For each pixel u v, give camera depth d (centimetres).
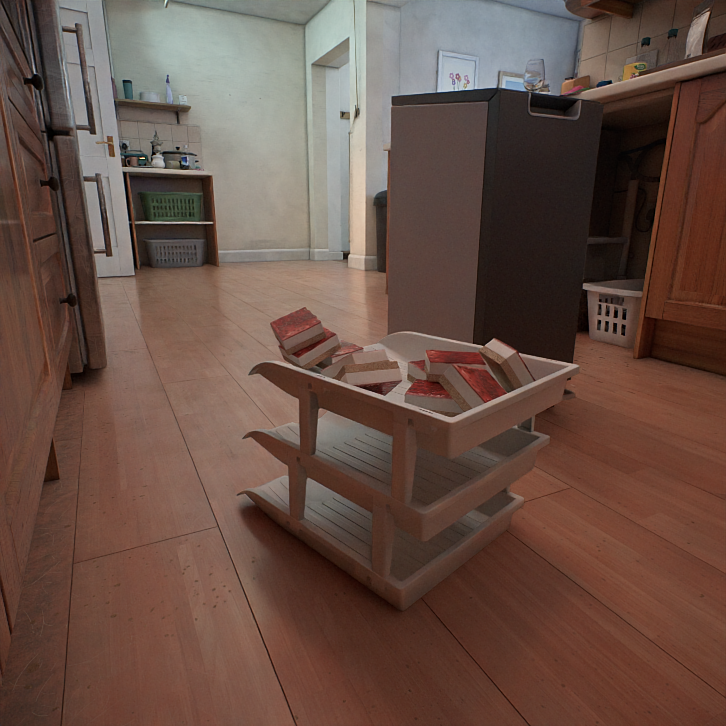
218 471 97.9
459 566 71.1
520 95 99.4
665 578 69.3
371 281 399.4
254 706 50.9
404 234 133.9
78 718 49.8
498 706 51.0
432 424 51.3
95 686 53.1
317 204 580.5
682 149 156.2
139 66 486.4
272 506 77.6
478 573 70.0
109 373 159.6
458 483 70.2
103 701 51.5
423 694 52.2
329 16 489.6
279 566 71.2
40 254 91.7
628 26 228.3
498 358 65.7
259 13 513.4
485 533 72.2
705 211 152.6
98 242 408.3
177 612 62.9
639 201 233.6
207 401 135.4
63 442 110.4
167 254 499.6
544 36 518.2
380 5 432.5
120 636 59.4
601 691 52.7
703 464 101.6
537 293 114.0
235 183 550.3
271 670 54.9
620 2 221.1
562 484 93.5
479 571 70.4
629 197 232.0
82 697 51.9
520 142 102.1
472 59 485.5
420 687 53.0
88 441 110.9
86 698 51.8
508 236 106.5
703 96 149.4
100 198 186.6
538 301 114.7
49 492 90.4
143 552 74.2
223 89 523.3
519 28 502.9
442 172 116.2
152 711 50.4
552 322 118.3
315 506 85.3
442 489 68.7
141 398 137.5
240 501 87.5
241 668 55.1
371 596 65.6
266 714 50.1
